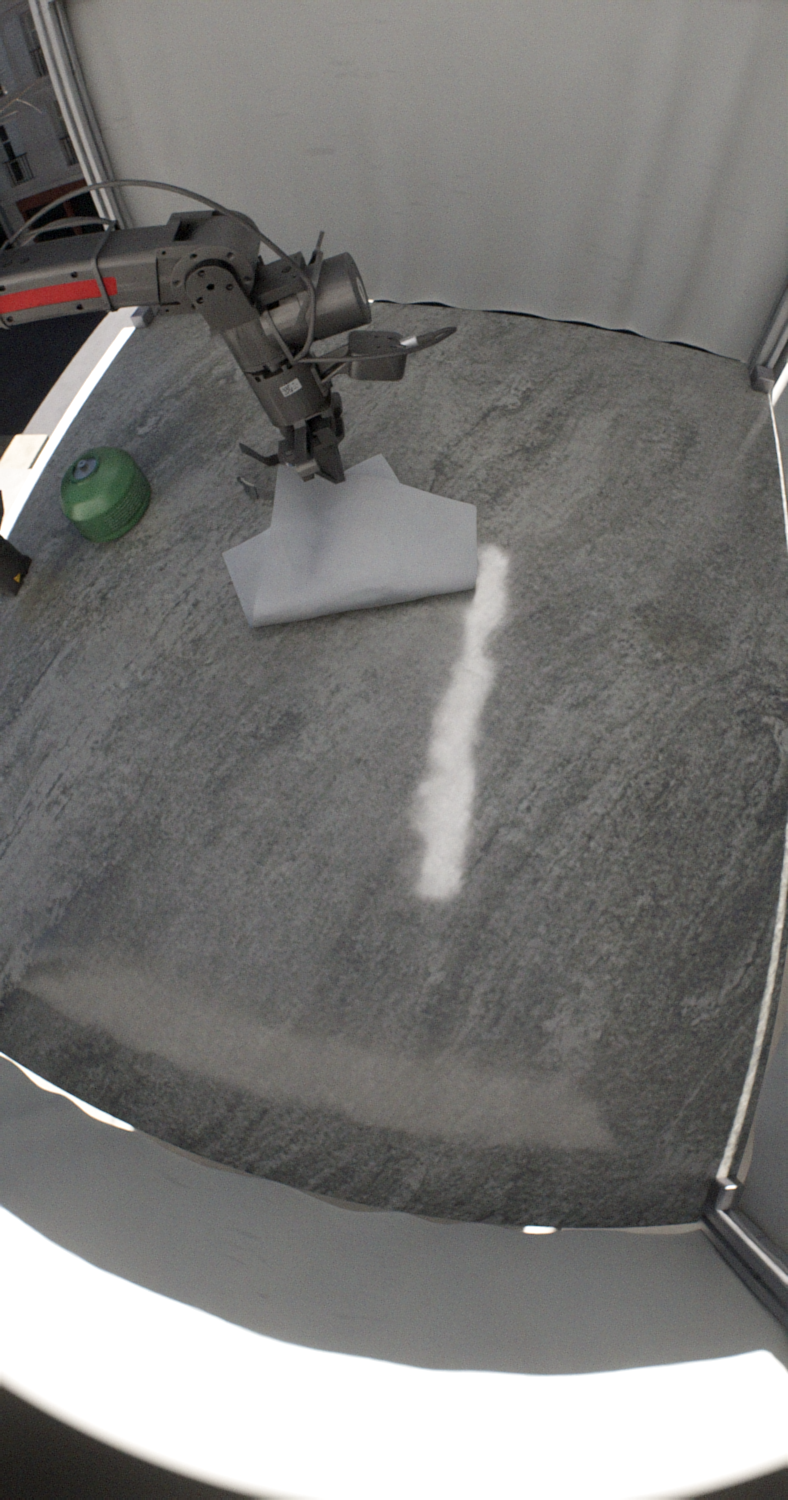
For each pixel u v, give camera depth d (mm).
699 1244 337
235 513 644
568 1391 143
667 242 617
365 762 545
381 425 692
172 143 520
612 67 405
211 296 337
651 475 673
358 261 720
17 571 593
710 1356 161
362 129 521
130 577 613
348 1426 96
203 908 489
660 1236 361
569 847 520
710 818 530
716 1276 274
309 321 387
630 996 469
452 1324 220
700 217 565
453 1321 224
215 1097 420
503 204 613
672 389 730
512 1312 239
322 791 534
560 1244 349
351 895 501
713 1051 446
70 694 561
